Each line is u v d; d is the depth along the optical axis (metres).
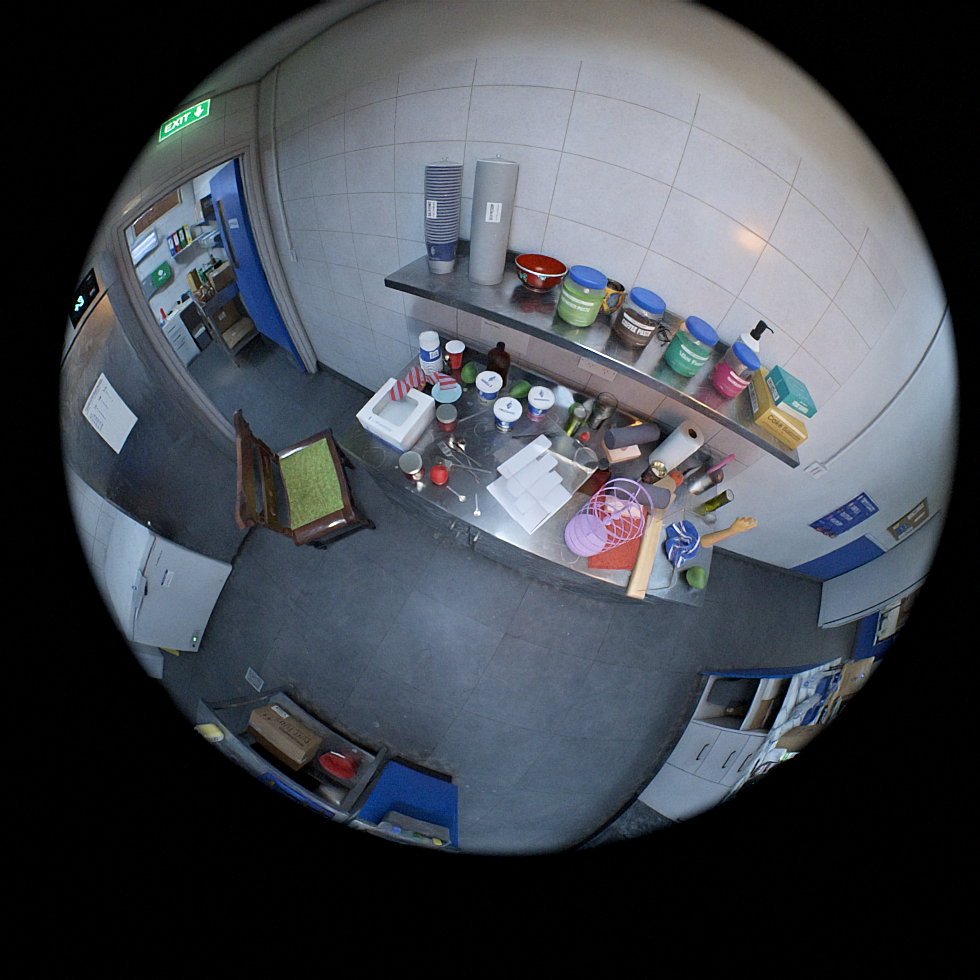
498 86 0.392
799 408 0.467
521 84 0.374
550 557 0.777
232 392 1.895
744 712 0.480
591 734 0.797
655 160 0.433
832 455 0.641
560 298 0.628
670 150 0.392
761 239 0.425
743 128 0.230
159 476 0.501
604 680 1.071
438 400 1.062
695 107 0.260
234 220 0.957
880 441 0.404
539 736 0.803
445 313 1.134
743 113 0.193
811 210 0.263
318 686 0.777
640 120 0.362
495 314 0.643
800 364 0.565
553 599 1.411
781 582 1.390
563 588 1.349
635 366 0.591
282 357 2.215
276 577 1.151
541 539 0.810
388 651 1.075
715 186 0.402
